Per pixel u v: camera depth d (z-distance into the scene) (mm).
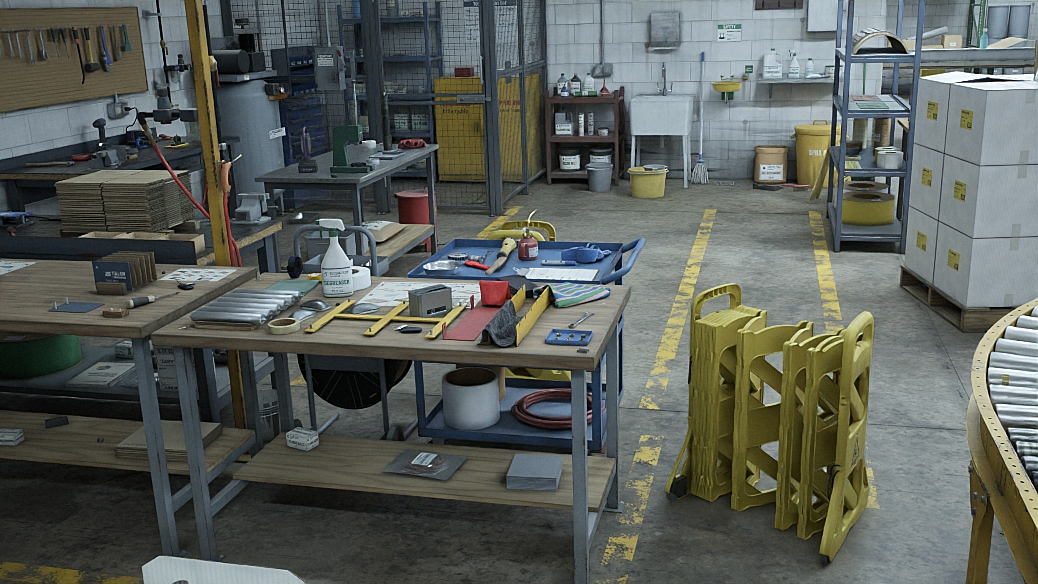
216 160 3936
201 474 3356
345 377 4274
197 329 3202
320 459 3724
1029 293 5493
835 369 3392
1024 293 5492
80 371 4725
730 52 10140
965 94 5442
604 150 10364
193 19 3776
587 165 10084
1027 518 2070
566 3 10395
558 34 10503
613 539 3524
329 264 3478
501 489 3449
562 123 10400
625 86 10486
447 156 10663
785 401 3441
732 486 3678
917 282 6415
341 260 3483
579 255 4085
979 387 2550
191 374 3274
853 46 7221
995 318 5519
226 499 3530
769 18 9961
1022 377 2612
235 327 3179
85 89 7330
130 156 6951
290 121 9455
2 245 4257
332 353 3037
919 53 6856
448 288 3278
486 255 4243
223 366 4732
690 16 10136
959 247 5573
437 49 10859
